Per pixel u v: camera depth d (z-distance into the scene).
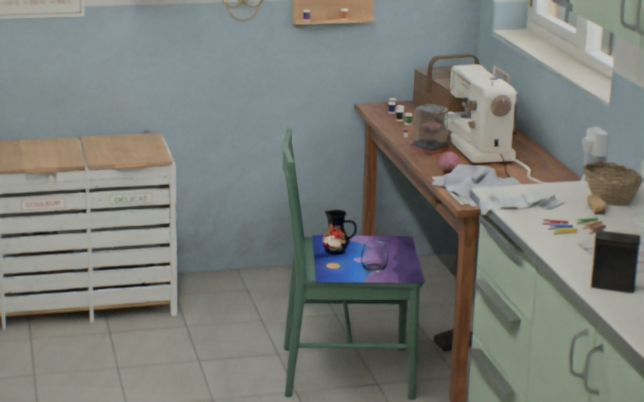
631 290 3.529
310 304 5.585
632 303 3.476
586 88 4.823
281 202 5.865
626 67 4.500
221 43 5.579
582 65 5.133
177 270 5.858
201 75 5.604
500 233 4.079
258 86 5.674
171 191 5.281
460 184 4.677
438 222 6.067
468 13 5.781
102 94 5.536
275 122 5.742
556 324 3.773
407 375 5.009
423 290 5.741
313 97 5.745
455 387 4.784
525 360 4.010
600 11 3.940
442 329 5.385
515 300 4.062
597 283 3.550
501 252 4.153
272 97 5.704
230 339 5.264
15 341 5.214
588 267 3.694
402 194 5.983
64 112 5.524
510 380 4.139
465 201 4.601
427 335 5.331
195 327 5.359
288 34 5.631
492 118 4.918
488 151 4.957
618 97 4.568
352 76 5.754
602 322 3.401
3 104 5.457
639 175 4.166
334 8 5.625
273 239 5.912
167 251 5.361
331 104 5.773
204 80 5.613
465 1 5.760
